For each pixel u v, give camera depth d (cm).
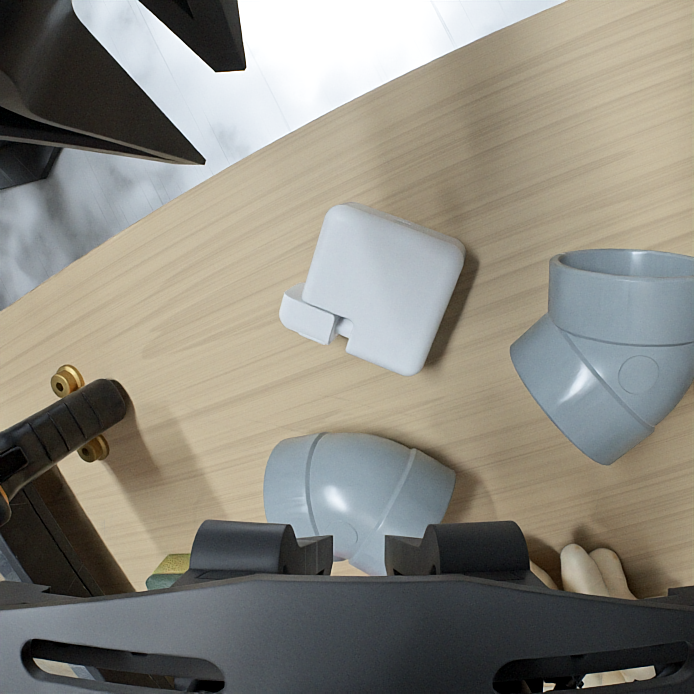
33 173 46.4
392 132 24.8
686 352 18.3
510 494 29.2
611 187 22.9
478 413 28.2
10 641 6.7
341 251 24.1
